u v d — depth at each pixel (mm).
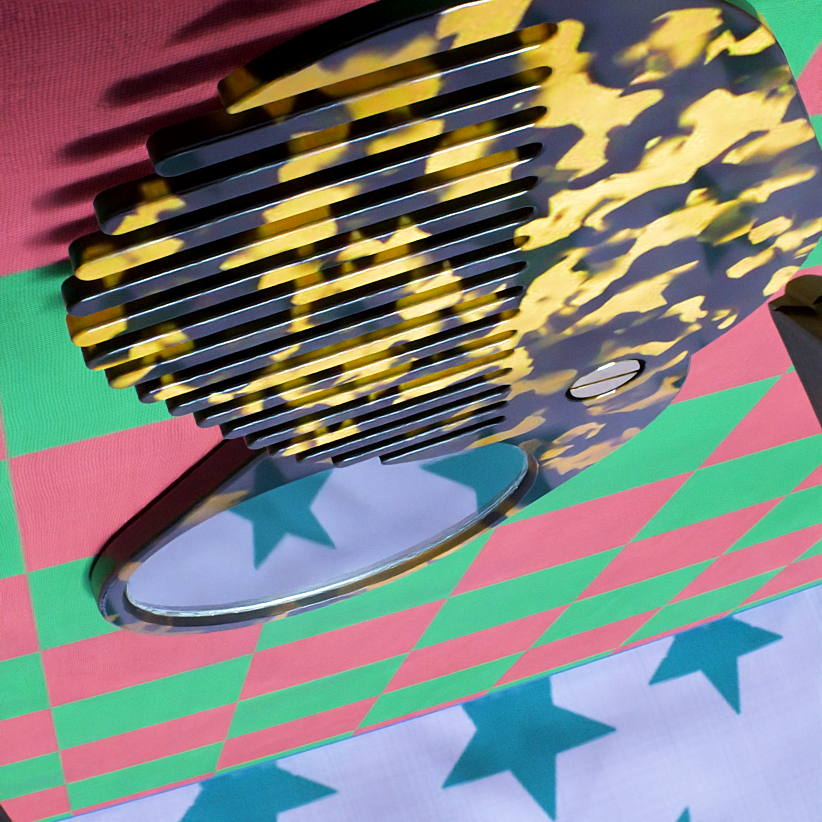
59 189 108
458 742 381
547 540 255
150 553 175
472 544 240
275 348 129
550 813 377
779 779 393
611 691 395
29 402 138
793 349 71
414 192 112
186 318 119
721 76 110
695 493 262
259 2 96
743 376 208
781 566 366
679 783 387
